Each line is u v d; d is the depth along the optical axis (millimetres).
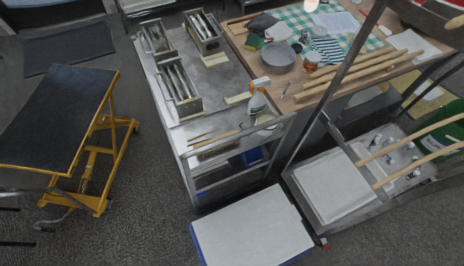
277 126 1137
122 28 2755
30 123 1344
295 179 1676
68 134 1315
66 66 1572
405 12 618
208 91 1235
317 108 1078
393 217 1751
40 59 2476
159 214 1729
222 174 1326
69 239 1625
